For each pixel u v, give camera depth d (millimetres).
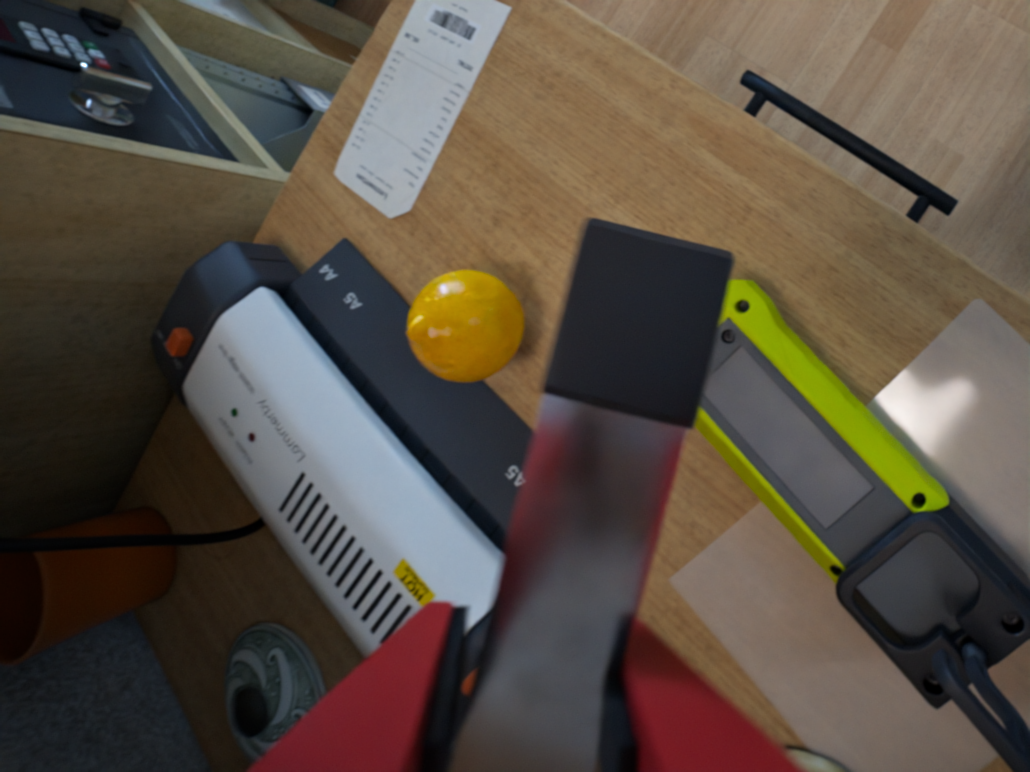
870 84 1185
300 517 367
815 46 1235
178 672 486
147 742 465
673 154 389
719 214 374
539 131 426
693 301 71
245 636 452
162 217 471
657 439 72
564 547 71
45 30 571
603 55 417
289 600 452
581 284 71
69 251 425
